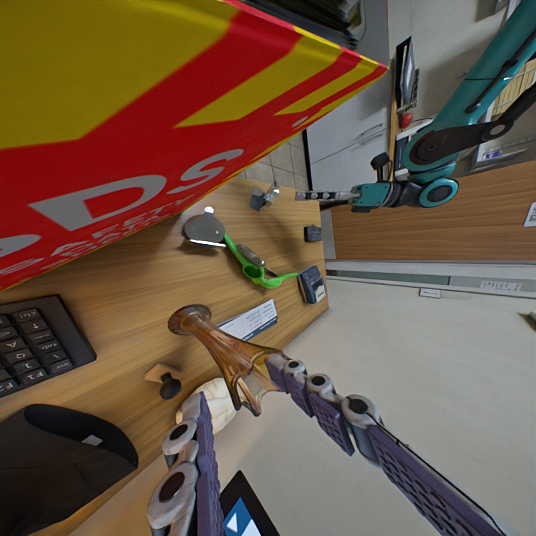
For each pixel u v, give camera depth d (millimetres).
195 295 321
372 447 61
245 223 390
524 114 1053
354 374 423
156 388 288
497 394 336
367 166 1372
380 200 316
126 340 251
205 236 305
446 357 439
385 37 68
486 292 744
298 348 547
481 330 523
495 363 404
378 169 320
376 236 1674
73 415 217
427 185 298
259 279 384
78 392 220
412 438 284
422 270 1581
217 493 62
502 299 688
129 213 100
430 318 620
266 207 433
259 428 328
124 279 243
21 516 182
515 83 900
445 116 236
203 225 297
